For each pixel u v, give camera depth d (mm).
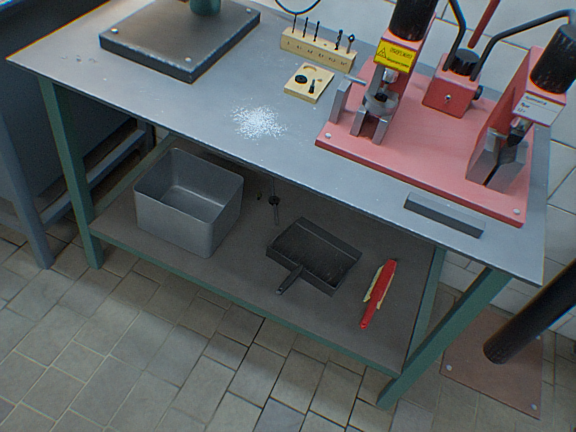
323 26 1328
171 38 1090
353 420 1427
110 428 1305
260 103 1043
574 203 1384
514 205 932
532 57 868
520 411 1529
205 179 1518
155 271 1651
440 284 1820
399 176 946
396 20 818
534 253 880
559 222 1446
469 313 1015
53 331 1454
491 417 1505
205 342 1511
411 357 1259
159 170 1457
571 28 754
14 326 1443
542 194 998
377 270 1508
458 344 1645
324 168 938
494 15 1140
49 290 1539
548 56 767
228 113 1002
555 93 794
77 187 1309
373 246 1570
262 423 1378
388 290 1464
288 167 923
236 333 1548
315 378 1493
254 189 1651
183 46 1077
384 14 1241
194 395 1398
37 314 1480
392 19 828
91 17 1157
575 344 1717
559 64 757
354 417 1433
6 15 1043
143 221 1422
